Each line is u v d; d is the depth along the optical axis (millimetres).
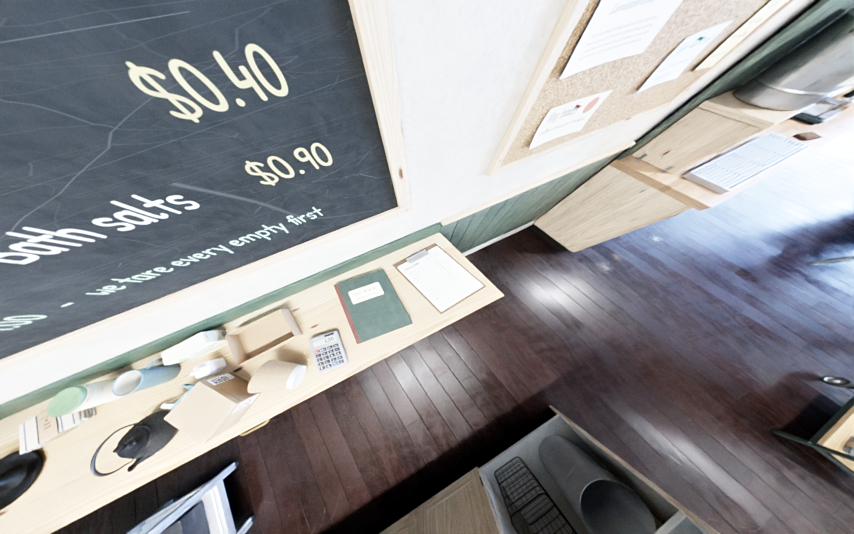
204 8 134
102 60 135
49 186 179
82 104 147
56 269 249
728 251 1663
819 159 2123
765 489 1031
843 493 1015
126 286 325
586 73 357
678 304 1478
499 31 238
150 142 182
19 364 371
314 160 272
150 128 174
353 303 660
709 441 1124
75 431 543
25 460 517
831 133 1033
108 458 514
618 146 871
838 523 970
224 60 158
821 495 1014
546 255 1706
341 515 1041
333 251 564
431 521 892
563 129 492
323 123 234
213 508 971
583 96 415
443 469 1109
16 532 458
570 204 1349
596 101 448
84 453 520
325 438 1190
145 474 497
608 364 1316
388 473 1109
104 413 560
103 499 479
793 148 948
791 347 1323
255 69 170
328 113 227
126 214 228
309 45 172
